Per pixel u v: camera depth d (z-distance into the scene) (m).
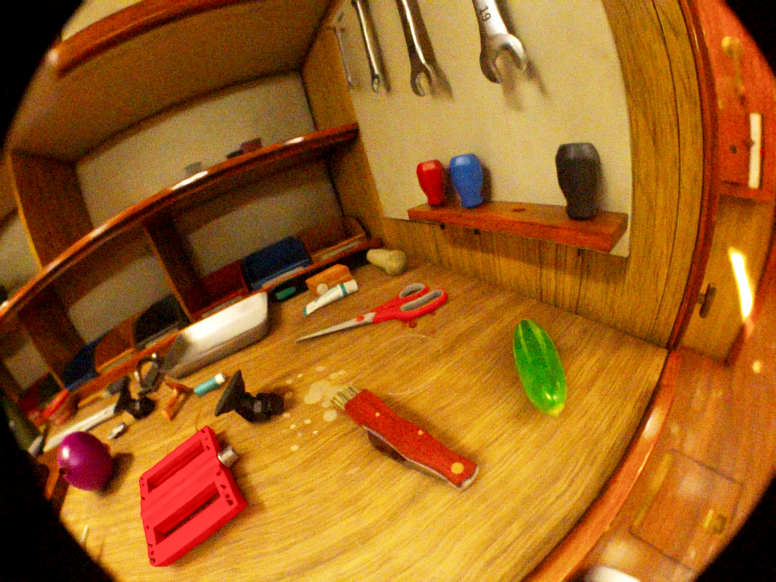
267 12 0.286
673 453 0.500
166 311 0.535
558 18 0.114
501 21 0.131
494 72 0.160
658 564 0.219
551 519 0.092
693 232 0.114
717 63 0.268
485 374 0.211
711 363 0.677
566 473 0.114
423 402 0.202
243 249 0.650
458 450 0.155
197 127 0.491
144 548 0.071
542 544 0.081
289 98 0.599
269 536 0.108
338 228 0.758
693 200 0.107
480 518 0.107
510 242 0.288
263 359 0.311
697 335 0.772
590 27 0.101
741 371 0.530
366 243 0.584
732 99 0.289
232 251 0.634
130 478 0.133
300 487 0.146
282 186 0.666
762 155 0.298
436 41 0.214
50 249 0.214
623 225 0.146
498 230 0.216
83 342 0.392
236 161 0.349
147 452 0.171
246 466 0.165
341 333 0.328
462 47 0.196
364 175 0.537
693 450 0.455
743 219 0.460
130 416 0.227
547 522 0.092
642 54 0.089
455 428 0.172
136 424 0.212
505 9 0.139
